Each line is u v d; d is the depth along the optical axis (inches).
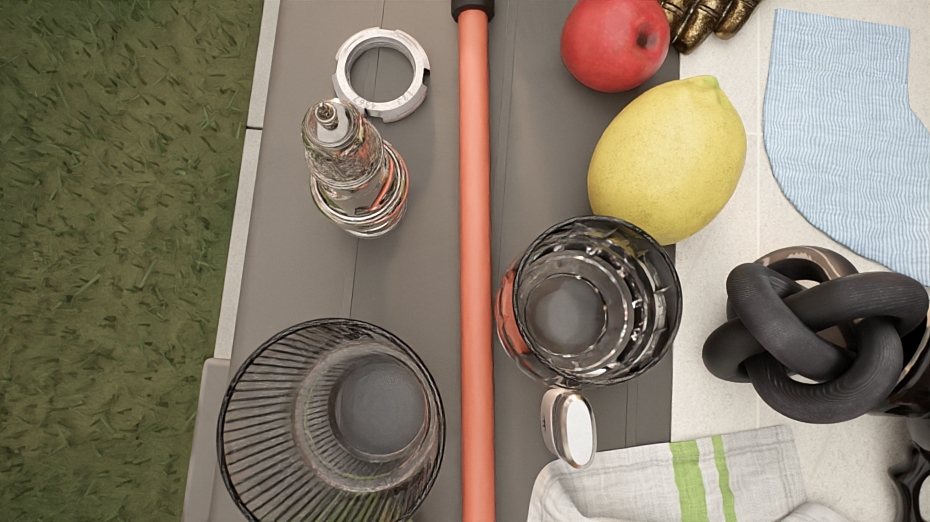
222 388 15.76
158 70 40.27
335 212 13.46
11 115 39.35
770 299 12.10
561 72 16.23
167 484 36.16
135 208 38.77
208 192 39.01
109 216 38.67
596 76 14.68
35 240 38.35
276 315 15.10
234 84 40.19
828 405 11.90
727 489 14.45
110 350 37.23
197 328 37.64
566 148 15.90
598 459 14.61
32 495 35.95
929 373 12.35
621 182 13.27
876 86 16.05
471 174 14.91
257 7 41.08
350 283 15.22
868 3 16.57
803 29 16.27
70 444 36.44
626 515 14.38
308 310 15.13
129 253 38.31
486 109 15.31
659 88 13.41
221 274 38.19
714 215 13.57
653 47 14.32
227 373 15.83
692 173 12.70
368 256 15.37
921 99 16.15
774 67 16.09
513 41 16.32
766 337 11.98
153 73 40.23
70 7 40.88
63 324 37.55
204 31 40.73
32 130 39.40
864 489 14.55
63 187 38.92
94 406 36.81
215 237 38.55
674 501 14.38
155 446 36.49
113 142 39.44
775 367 12.94
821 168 15.64
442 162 15.79
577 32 14.42
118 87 40.04
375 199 13.23
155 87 40.08
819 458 14.65
